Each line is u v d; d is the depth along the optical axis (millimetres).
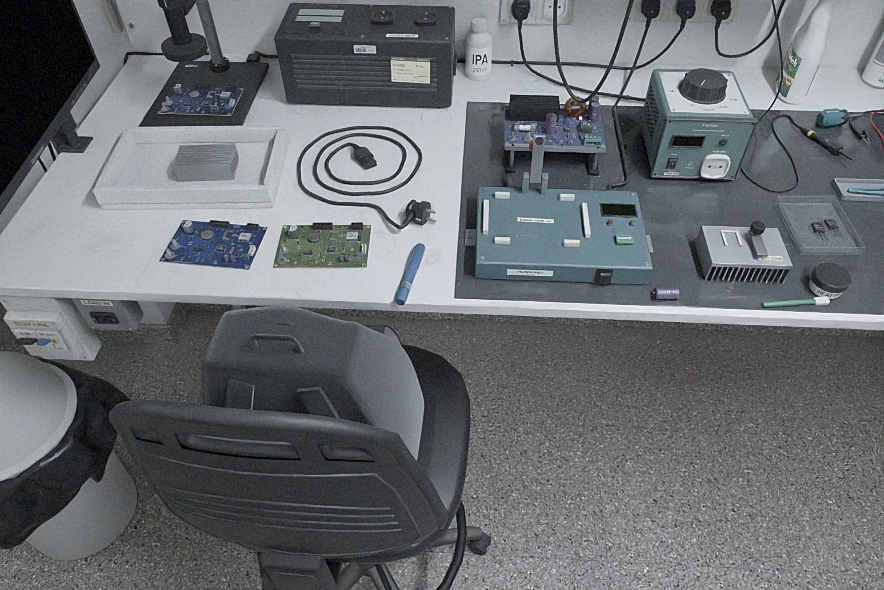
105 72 1666
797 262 1081
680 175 1209
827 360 2164
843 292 1037
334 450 732
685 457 1935
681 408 2045
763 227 1032
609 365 2154
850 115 1327
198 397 2077
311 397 825
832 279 1009
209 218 1159
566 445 1962
